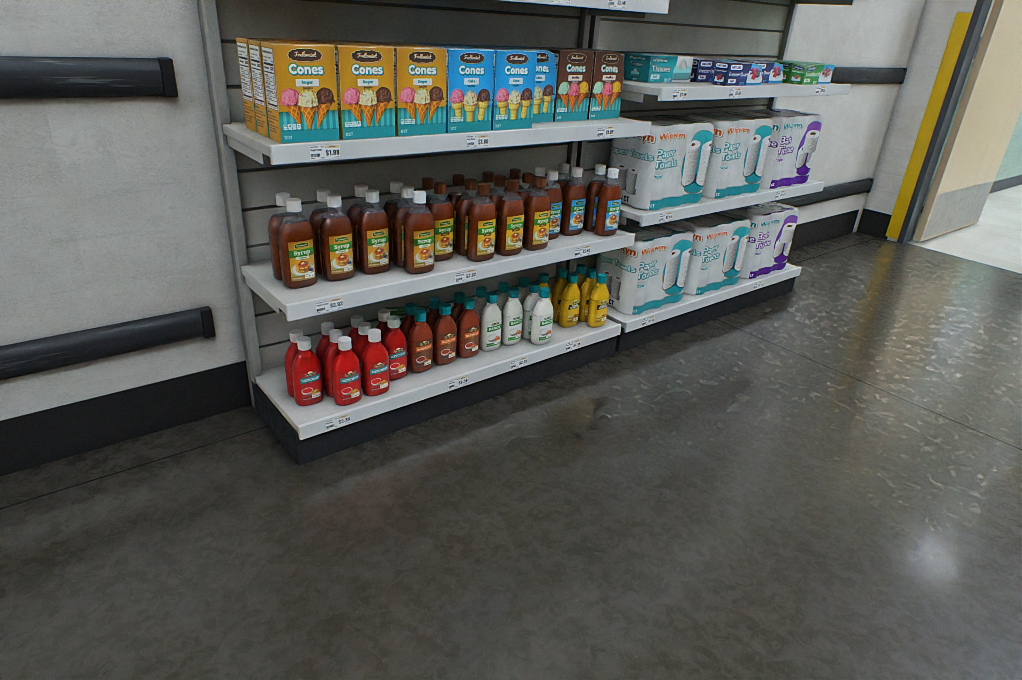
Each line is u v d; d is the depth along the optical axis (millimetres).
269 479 1675
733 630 1337
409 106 1550
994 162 4257
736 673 1248
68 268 1548
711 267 2649
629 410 2076
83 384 1666
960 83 3597
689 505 1679
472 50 1597
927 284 3328
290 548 1468
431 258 1759
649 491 1720
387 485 1681
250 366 1884
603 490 1713
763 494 1737
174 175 1612
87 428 1711
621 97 2154
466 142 1649
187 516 1539
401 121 1553
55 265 1529
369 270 1726
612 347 2396
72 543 1443
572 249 2040
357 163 1854
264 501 1600
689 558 1511
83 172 1493
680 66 2253
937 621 1388
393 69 1491
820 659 1287
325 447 1761
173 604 1315
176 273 1703
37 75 1356
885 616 1392
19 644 1215
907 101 3772
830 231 3933
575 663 1247
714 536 1582
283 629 1277
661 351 2465
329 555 1456
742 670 1255
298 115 1399
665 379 2272
